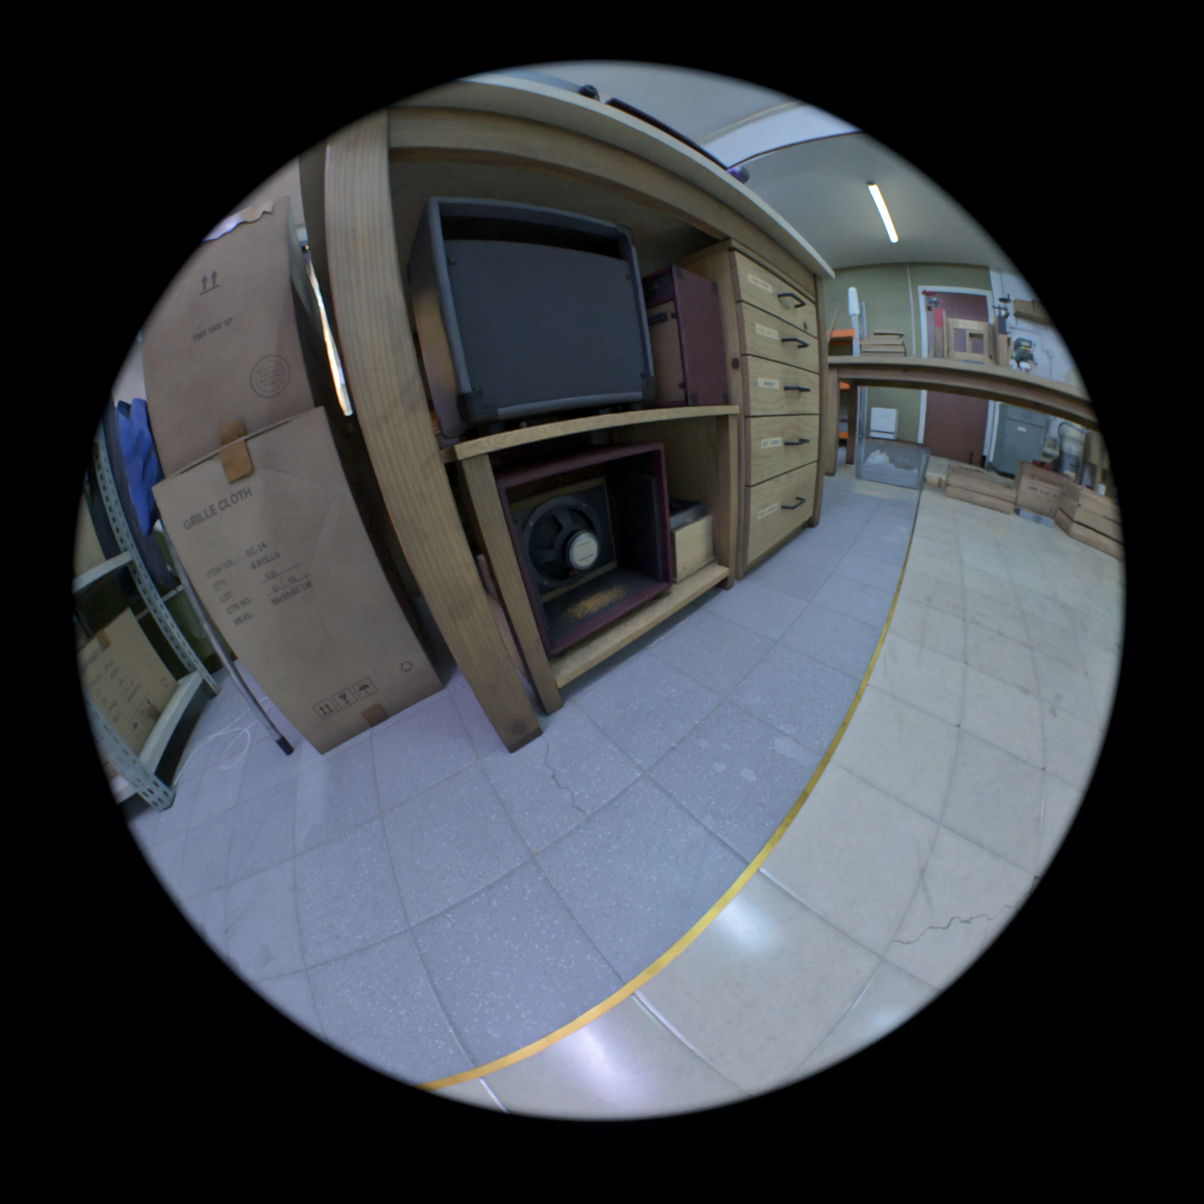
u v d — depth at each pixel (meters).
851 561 0.834
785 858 0.277
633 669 0.623
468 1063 0.101
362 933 0.220
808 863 0.262
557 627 0.612
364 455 0.833
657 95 0.532
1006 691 0.320
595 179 0.248
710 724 0.479
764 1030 0.116
